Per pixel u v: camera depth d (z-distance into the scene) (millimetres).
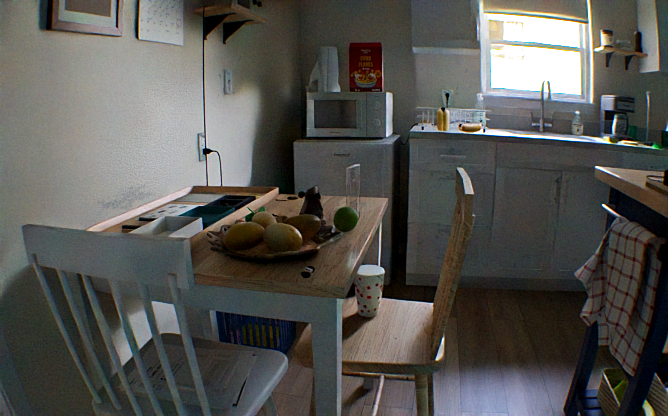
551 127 2590
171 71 1458
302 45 2909
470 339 1966
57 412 936
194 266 882
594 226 2203
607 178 1092
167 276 612
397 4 2699
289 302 863
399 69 2814
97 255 631
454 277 957
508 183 2264
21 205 855
